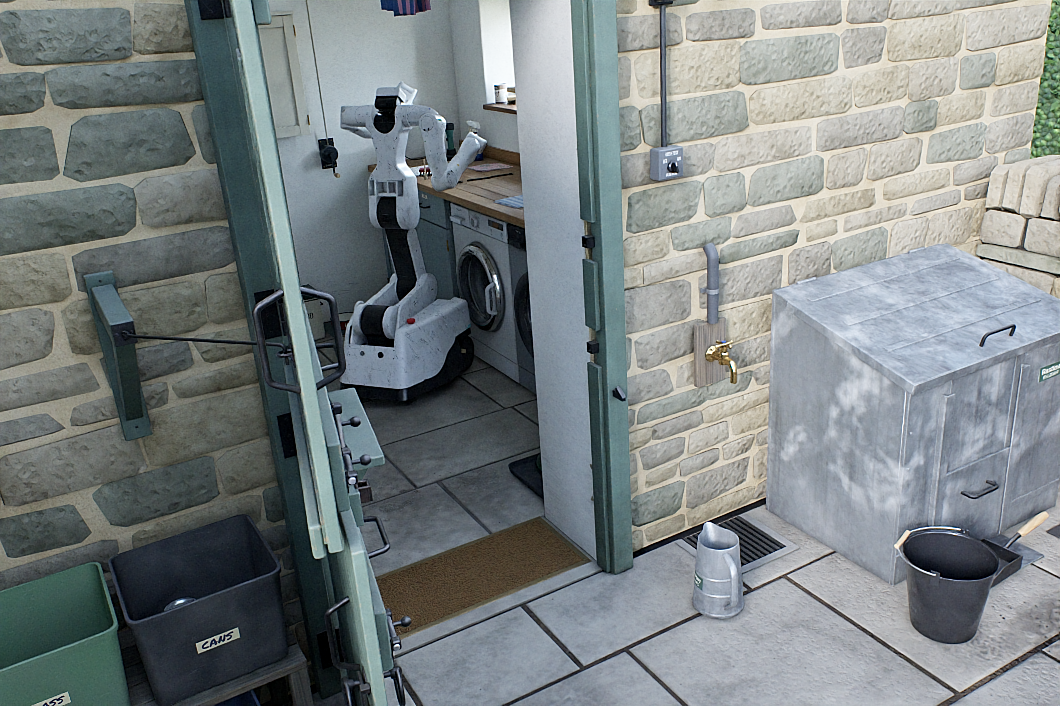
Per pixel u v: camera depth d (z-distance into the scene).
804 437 3.096
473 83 5.430
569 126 2.633
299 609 2.561
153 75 1.996
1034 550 3.033
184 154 2.073
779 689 2.529
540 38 2.656
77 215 2.001
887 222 3.342
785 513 3.276
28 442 2.092
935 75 3.229
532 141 2.835
